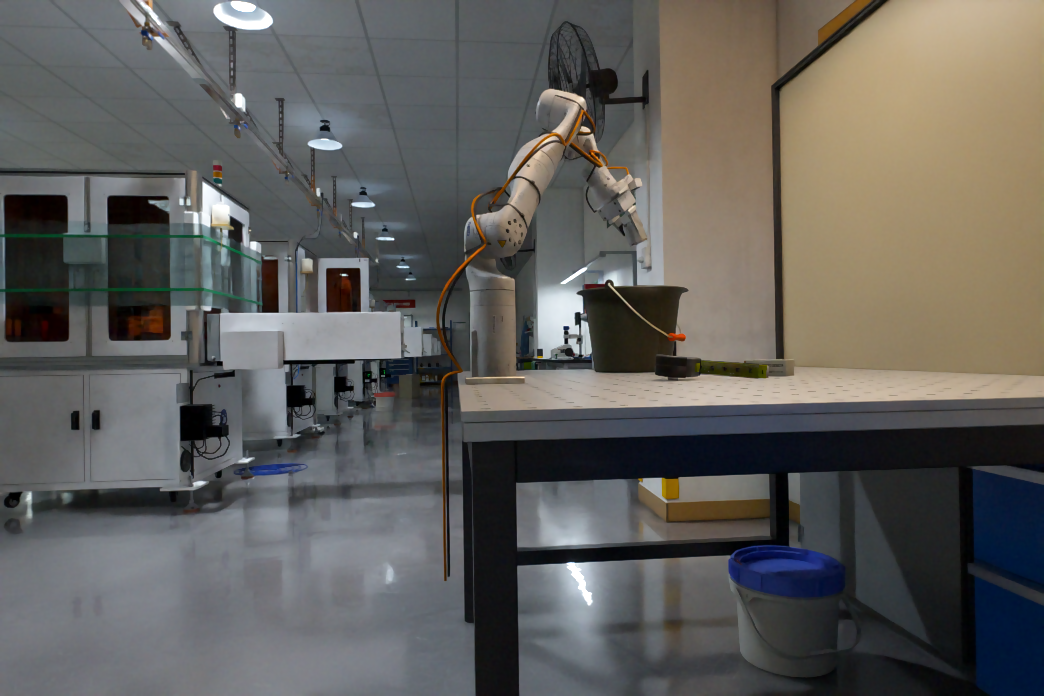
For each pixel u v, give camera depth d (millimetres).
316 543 3068
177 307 3779
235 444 4604
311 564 2761
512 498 711
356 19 4262
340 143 6110
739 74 3409
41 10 4094
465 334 18840
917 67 1618
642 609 2228
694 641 1978
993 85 1392
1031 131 1302
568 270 8678
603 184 1855
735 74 3407
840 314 1956
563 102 1509
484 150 7060
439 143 6803
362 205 8699
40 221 3718
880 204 1765
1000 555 1493
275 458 5634
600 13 4233
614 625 2102
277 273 6077
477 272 1308
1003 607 1487
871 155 1800
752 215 3411
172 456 3790
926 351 1601
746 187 3409
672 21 3374
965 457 768
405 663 1865
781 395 854
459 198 9232
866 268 1829
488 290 1293
